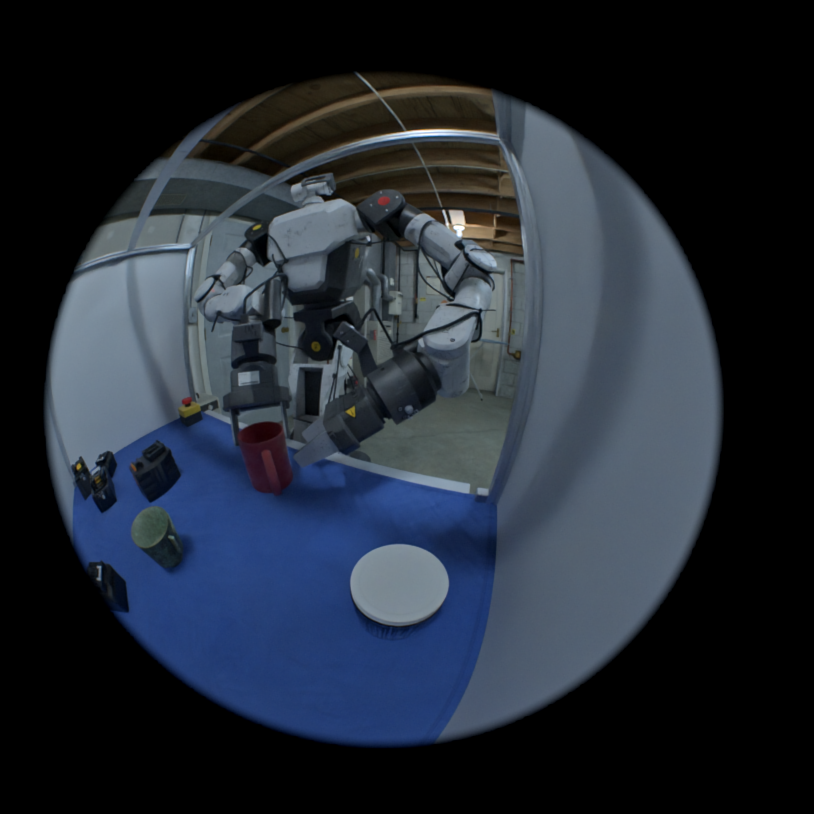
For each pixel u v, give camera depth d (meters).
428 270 3.077
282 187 0.955
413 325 3.496
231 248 1.199
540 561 0.110
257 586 0.170
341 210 0.386
